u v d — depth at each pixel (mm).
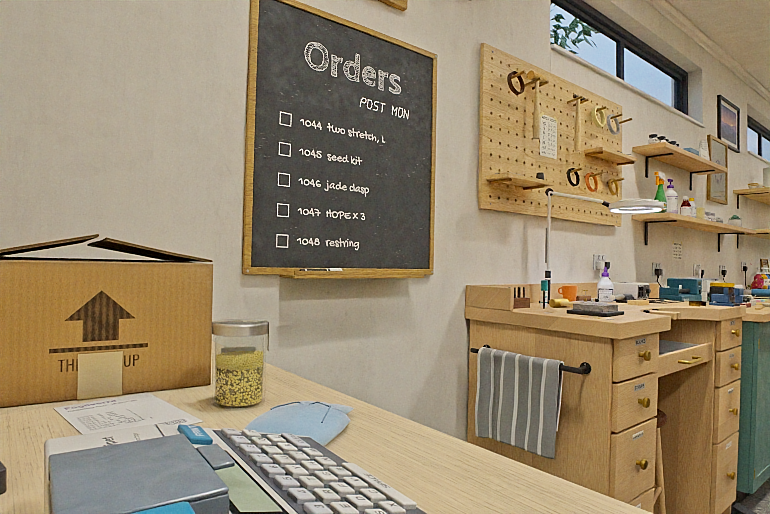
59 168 994
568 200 2116
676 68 3159
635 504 1416
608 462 1347
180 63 1143
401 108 1548
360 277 1366
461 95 1742
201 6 1172
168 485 218
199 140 1173
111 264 592
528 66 1935
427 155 1619
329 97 1383
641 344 1423
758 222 4020
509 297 1601
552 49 2099
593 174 2166
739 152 3629
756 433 2084
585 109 2210
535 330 1533
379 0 1504
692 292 2512
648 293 2247
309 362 1364
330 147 1386
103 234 1046
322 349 1390
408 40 1585
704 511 1870
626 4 2531
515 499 356
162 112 1120
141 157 1093
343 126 1413
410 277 1481
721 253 3439
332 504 256
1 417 500
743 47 3296
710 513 1865
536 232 2026
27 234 961
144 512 188
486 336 1684
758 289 3072
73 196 1011
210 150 1190
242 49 1238
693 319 1927
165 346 626
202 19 1174
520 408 1497
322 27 1367
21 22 949
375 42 1483
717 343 1870
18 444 431
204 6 1176
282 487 270
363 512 263
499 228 1876
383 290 1526
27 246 546
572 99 2086
